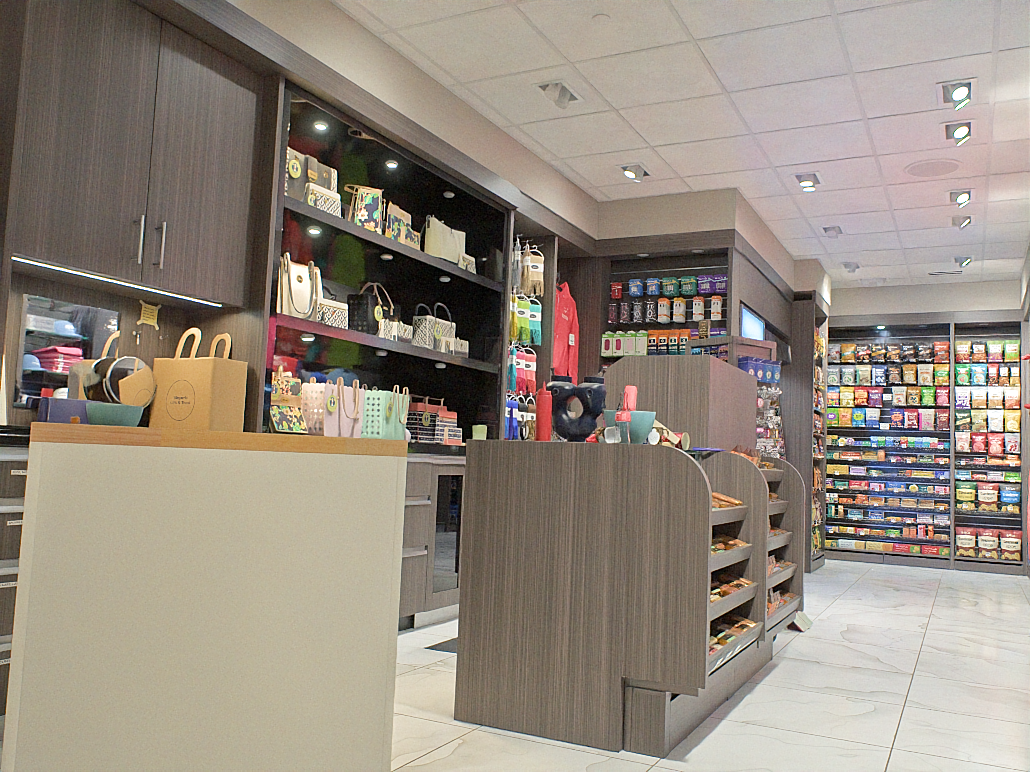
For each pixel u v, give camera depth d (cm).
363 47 401.6
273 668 187.3
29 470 170.3
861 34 390.7
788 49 407.6
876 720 322.5
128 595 176.3
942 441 902.0
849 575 777.4
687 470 272.2
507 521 298.7
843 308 925.5
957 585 737.6
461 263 497.5
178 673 179.4
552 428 320.7
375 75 409.7
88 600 173.3
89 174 291.8
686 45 407.7
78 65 288.2
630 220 643.4
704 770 261.6
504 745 276.9
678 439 345.6
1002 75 424.8
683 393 364.1
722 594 313.9
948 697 360.6
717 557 296.4
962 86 433.6
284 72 359.3
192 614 181.2
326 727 191.2
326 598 192.9
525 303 580.3
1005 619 568.4
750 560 345.5
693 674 265.5
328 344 419.5
